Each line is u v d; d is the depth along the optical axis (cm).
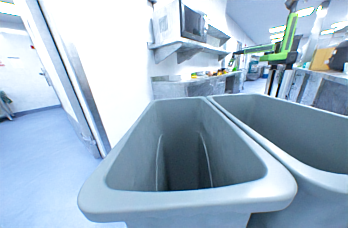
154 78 142.3
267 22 453.3
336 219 17.4
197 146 66.0
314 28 347.8
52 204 96.3
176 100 57.8
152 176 42.7
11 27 318.3
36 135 219.6
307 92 141.4
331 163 30.0
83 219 84.6
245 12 355.9
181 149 68.3
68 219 85.3
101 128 107.3
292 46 165.8
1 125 284.2
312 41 358.1
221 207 11.9
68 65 99.0
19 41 332.1
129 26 109.9
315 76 127.4
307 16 421.3
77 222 83.1
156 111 56.6
